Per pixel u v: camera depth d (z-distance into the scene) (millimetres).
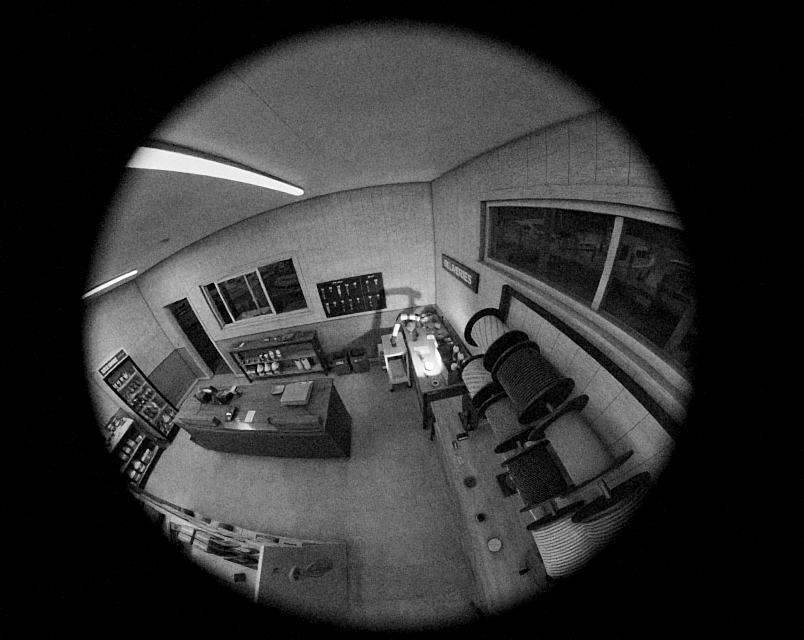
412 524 1338
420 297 2958
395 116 514
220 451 1999
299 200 1985
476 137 703
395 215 2268
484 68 222
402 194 2126
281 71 188
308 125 473
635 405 353
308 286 2657
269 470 1857
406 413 2541
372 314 3032
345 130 581
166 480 1360
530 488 566
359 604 680
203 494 1386
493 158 883
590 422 554
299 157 753
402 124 586
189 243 1877
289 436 1627
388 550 1132
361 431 2363
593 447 363
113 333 1462
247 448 1817
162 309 2370
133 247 742
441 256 2365
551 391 560
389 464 1941
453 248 1928
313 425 1494
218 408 1706
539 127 470
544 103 302
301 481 1770
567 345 709
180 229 1078
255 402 1798
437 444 1928
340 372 3296
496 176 928
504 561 547
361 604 681
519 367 712
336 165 1038
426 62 227
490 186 1024
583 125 303
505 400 966
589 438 392
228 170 519
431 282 2839
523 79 225
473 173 1156
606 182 339
